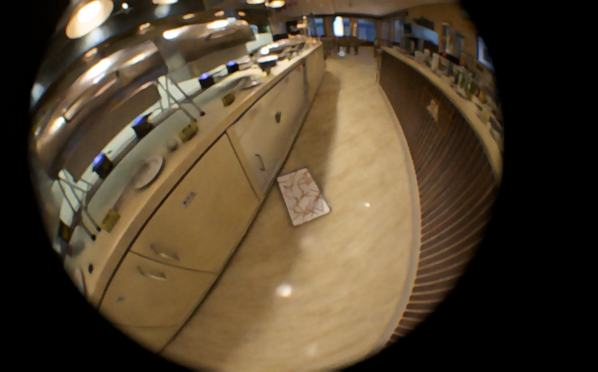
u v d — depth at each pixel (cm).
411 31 83.2
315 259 70.5
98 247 14.8
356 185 104.1
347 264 61.0
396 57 121.3
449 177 33.0
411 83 90.6
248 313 46.0
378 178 101.6
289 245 82.4
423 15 147.1
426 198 52.5
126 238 22.3
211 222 57.4
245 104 67.9
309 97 188.3
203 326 33.2
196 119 63.0
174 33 44.9
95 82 18.6
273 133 103.5
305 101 183.0
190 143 48.1
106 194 34.1
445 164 39.4
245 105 68.1
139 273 22.1
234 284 64.2
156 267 29.5
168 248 36.2
